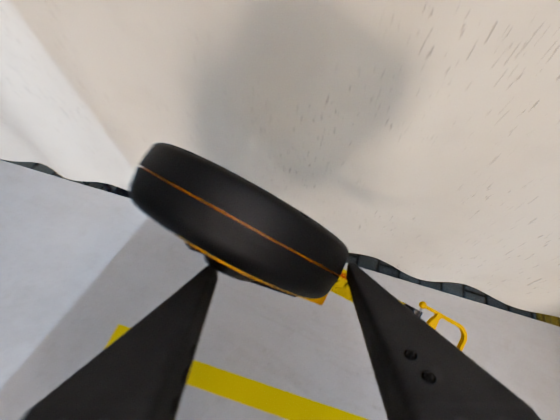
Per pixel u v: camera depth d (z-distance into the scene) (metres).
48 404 0.082
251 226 0.111
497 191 0.306
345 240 0.484
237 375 0.411
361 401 0.401
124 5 0.261
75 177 0.565
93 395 0.084
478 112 0.254
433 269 0.461
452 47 0.214
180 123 0.368
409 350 0.099
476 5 0.191
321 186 0.380
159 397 0.086
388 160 0.318
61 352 0.416
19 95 0.412
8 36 0.339
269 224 0.112
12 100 0.421
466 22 0.200
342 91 0.264
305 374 0.415
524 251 0.381
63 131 0.464
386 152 0.309
